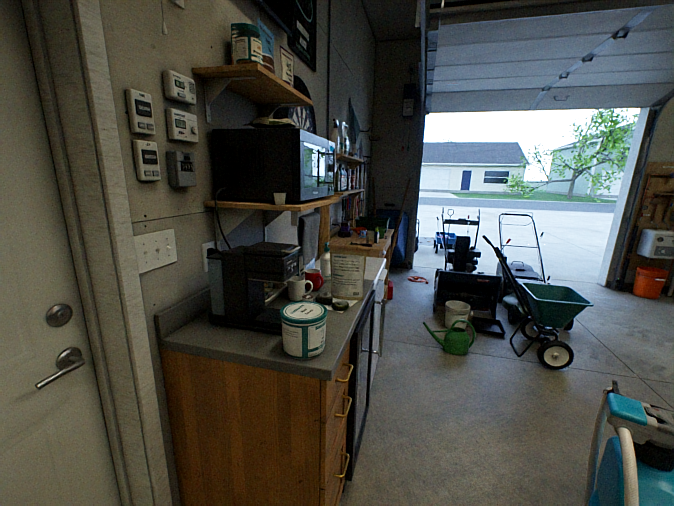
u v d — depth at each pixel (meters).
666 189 4.005
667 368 2.541
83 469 0.980
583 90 3.627
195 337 1.061
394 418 1.940
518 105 4.037
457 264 3.741
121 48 0.846
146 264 0.977
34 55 0.760
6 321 0.760
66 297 0.888
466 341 2.630
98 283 0.906
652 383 2.345
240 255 1.049
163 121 1.000
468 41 2.480
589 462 1.172
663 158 3.952
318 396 0.937
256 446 1.052
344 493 1.475
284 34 1.749
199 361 1.027
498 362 2.564
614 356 2.696
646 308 3.750
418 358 2.592
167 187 1.038
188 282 1.173
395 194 4.899
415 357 2.605
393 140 4.718
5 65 0.719
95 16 0.757
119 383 0.988
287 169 1.151
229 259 1.063
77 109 0.780
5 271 0.749
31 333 0.813
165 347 1.045
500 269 4.124
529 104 3.992
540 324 2.590
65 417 0.914
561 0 1.951
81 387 0.951
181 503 1.231
